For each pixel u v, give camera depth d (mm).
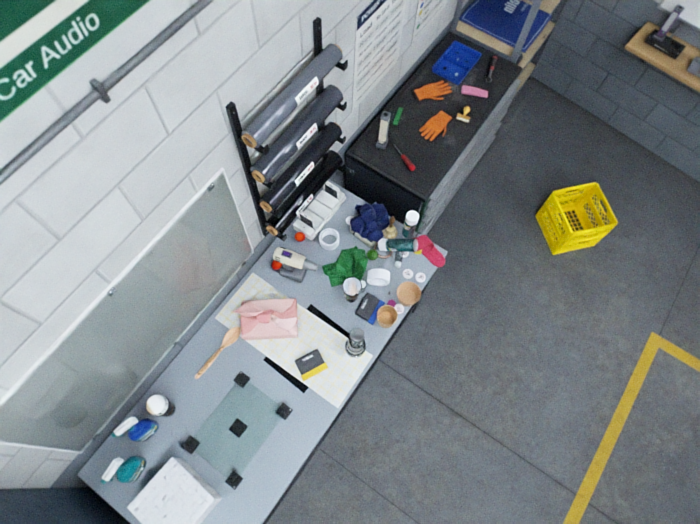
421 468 2961
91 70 1090
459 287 3428
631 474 2960
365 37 2149
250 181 1955
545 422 3076
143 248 1627
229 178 1847
